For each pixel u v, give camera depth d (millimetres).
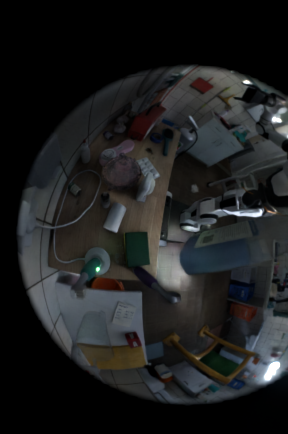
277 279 1313
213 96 632
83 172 210
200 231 1325
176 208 1209
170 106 860
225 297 1974
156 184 380
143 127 260
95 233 247
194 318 1448
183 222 1068
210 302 1689
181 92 600
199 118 1089
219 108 836
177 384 622
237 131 1059
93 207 243
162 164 399
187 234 1276
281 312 1292
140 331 316
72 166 175
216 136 1161
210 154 1556
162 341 1059
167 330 1145
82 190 216
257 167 1982
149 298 1085
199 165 1789
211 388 433
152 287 184
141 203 342
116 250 284
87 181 224
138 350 264
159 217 381
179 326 1267
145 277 209
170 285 1269
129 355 230
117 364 174
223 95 578
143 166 344
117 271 278
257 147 1923
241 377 920
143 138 323
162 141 401
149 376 555
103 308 254
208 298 1662
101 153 220
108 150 228
